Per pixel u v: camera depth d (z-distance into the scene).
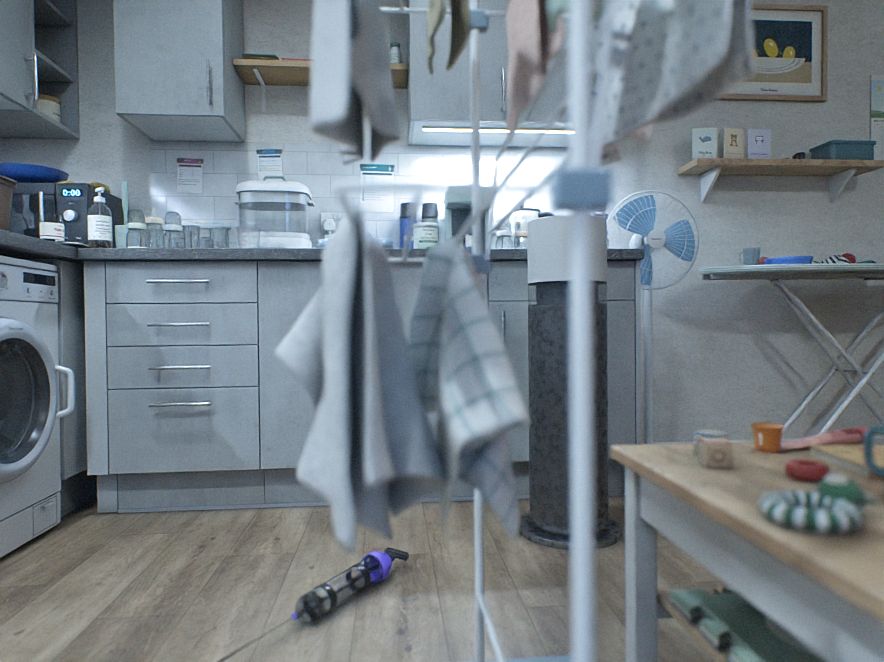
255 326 2.029
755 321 2.790
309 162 2.598
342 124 0.770
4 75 2.036
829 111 2.806
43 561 1.641
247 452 2.032
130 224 2.011
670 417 2.762
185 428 2.014
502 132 2.478
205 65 2.244
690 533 0.865
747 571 0.727
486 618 0.970
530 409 1.815
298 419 2.045
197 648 1.190
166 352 2.005
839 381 2.829
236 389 2.026
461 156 2.653
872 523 0.664
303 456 0.792
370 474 0.592
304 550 1.698
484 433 0.656
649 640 1.047
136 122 2.319
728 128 2.630
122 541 1.786
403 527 1.881
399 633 1.238
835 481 0.683
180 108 2.239
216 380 2.020
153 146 2.542
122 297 1.991
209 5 2.243
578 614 0.476
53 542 1.785
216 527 1.900
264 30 2.584
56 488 1.895
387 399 0.732
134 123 2.330
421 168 2.639
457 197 2.326
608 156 0.948
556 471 1.729
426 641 1.206
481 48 2.331
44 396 1.785
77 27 2.519
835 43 2.804
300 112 2.601
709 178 2.684
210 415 2.020
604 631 1.239
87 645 1.206
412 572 1.541
